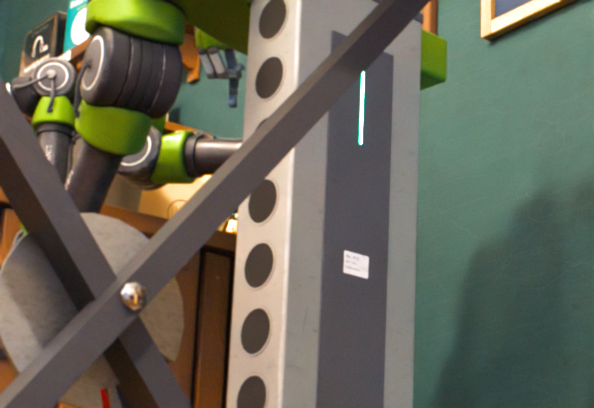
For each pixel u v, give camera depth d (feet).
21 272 2.639
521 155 8.558
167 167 8.009
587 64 8.281
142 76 6.796
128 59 6.754
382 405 6.635
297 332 6.339
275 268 6.408
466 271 8.729
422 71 7.777
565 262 8.095
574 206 8.130
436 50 7.883
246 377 6.373
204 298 8.481
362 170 6.817
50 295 2.668
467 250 8.761
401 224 6.960
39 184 2.610
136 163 7.993
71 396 2.656
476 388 8.451
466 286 8.701
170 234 2.696
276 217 6.483
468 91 9.060
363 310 6.655
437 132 9.217
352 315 6.597
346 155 6.756
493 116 8.826
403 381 6.775
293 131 2.941
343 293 6.579
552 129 8.397
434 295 8.915
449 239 8.912
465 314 8.657
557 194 8.256
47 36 13.003
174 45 6.970
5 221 7.734
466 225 8.815
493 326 8.446
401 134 7.077
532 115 8.555
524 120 8.601
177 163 7.990
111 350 2.692
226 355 8.558
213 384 8.401
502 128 8.739
